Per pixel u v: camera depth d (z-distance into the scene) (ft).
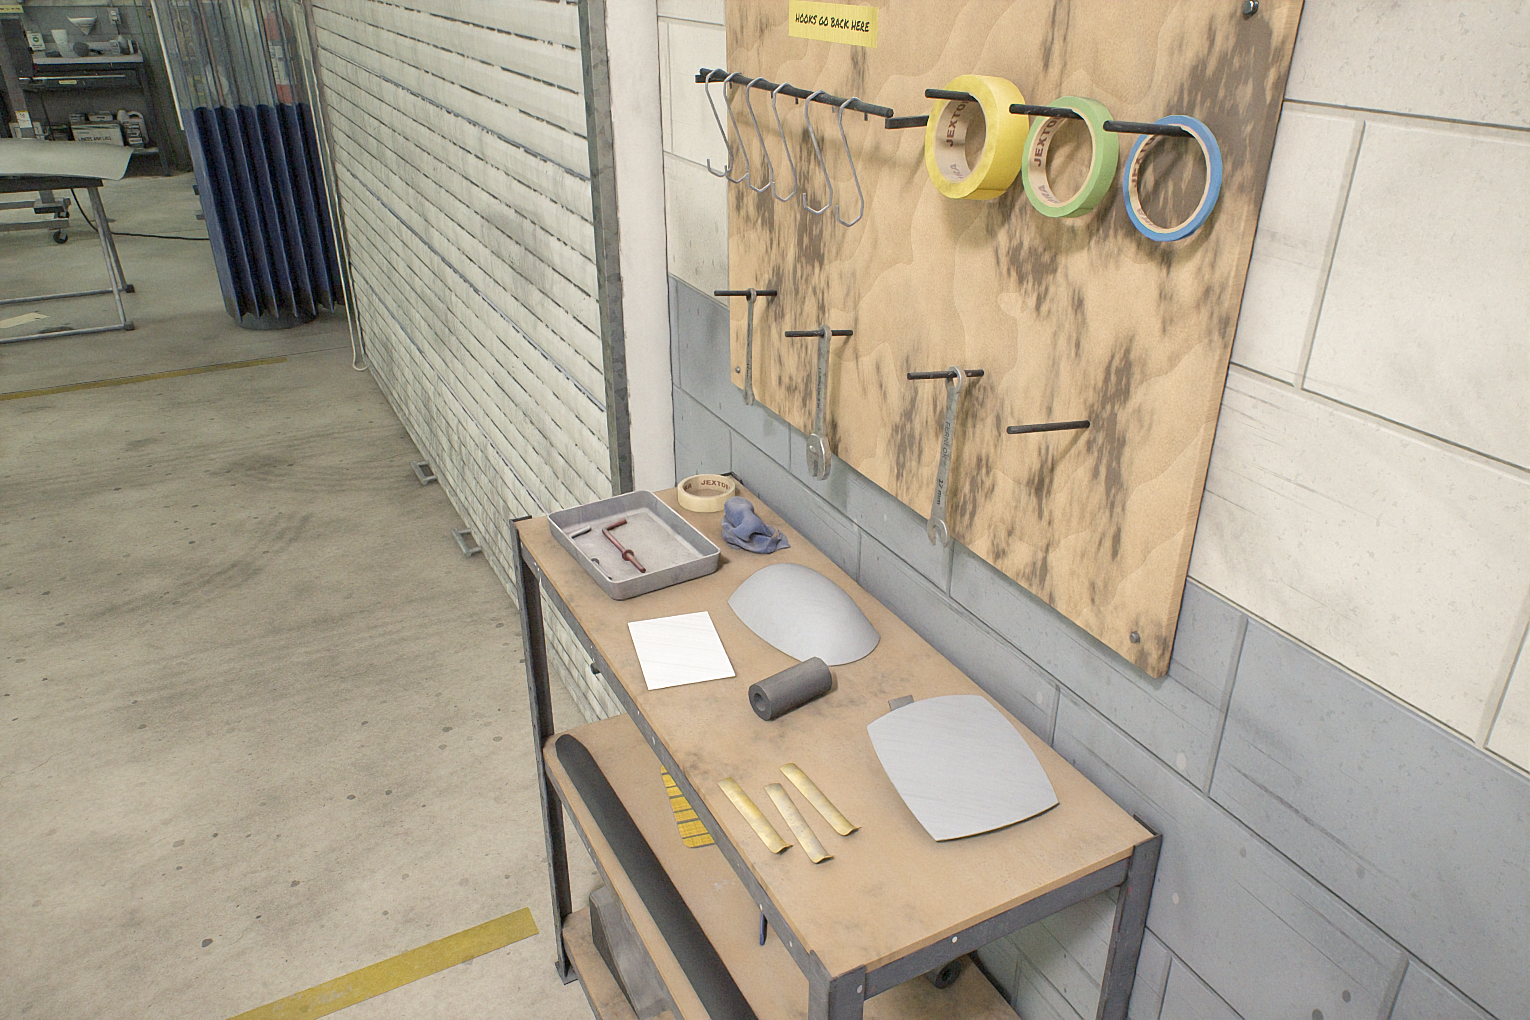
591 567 5.039
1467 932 2.789
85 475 13.414
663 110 6.018
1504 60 2.301
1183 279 3.023
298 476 13.400
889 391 4.441
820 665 4.268
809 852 3.575
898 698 4.183
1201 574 3.300
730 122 5.171
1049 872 3.507
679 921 4.998
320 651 10.104
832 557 5.361
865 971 3.206
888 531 4.843
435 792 8.431
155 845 7.958
